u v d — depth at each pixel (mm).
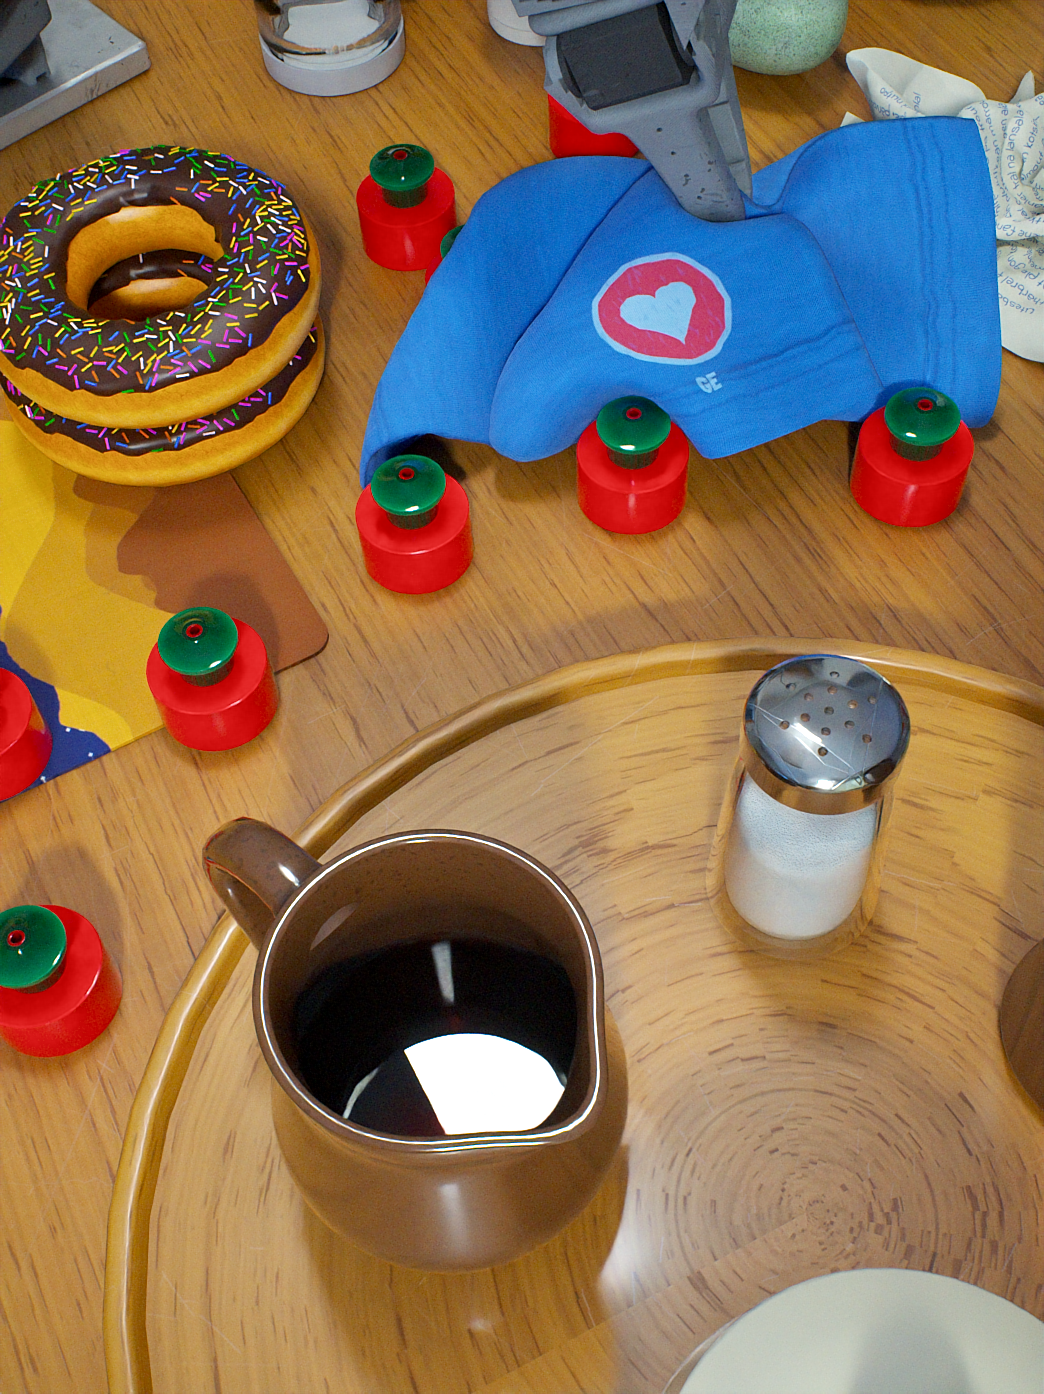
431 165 561
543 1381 351
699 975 399
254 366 485
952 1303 283
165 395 479
